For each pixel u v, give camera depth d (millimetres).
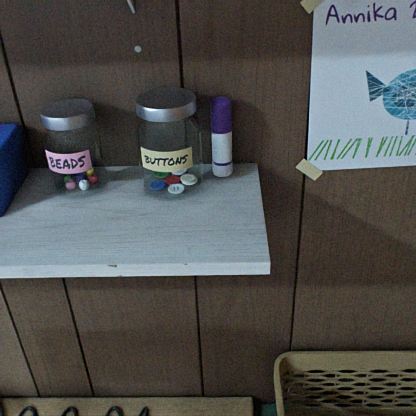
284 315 793
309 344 828
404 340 817
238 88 588
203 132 621
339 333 812
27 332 830
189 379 887
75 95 598
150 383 896
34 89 595
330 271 740
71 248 509
